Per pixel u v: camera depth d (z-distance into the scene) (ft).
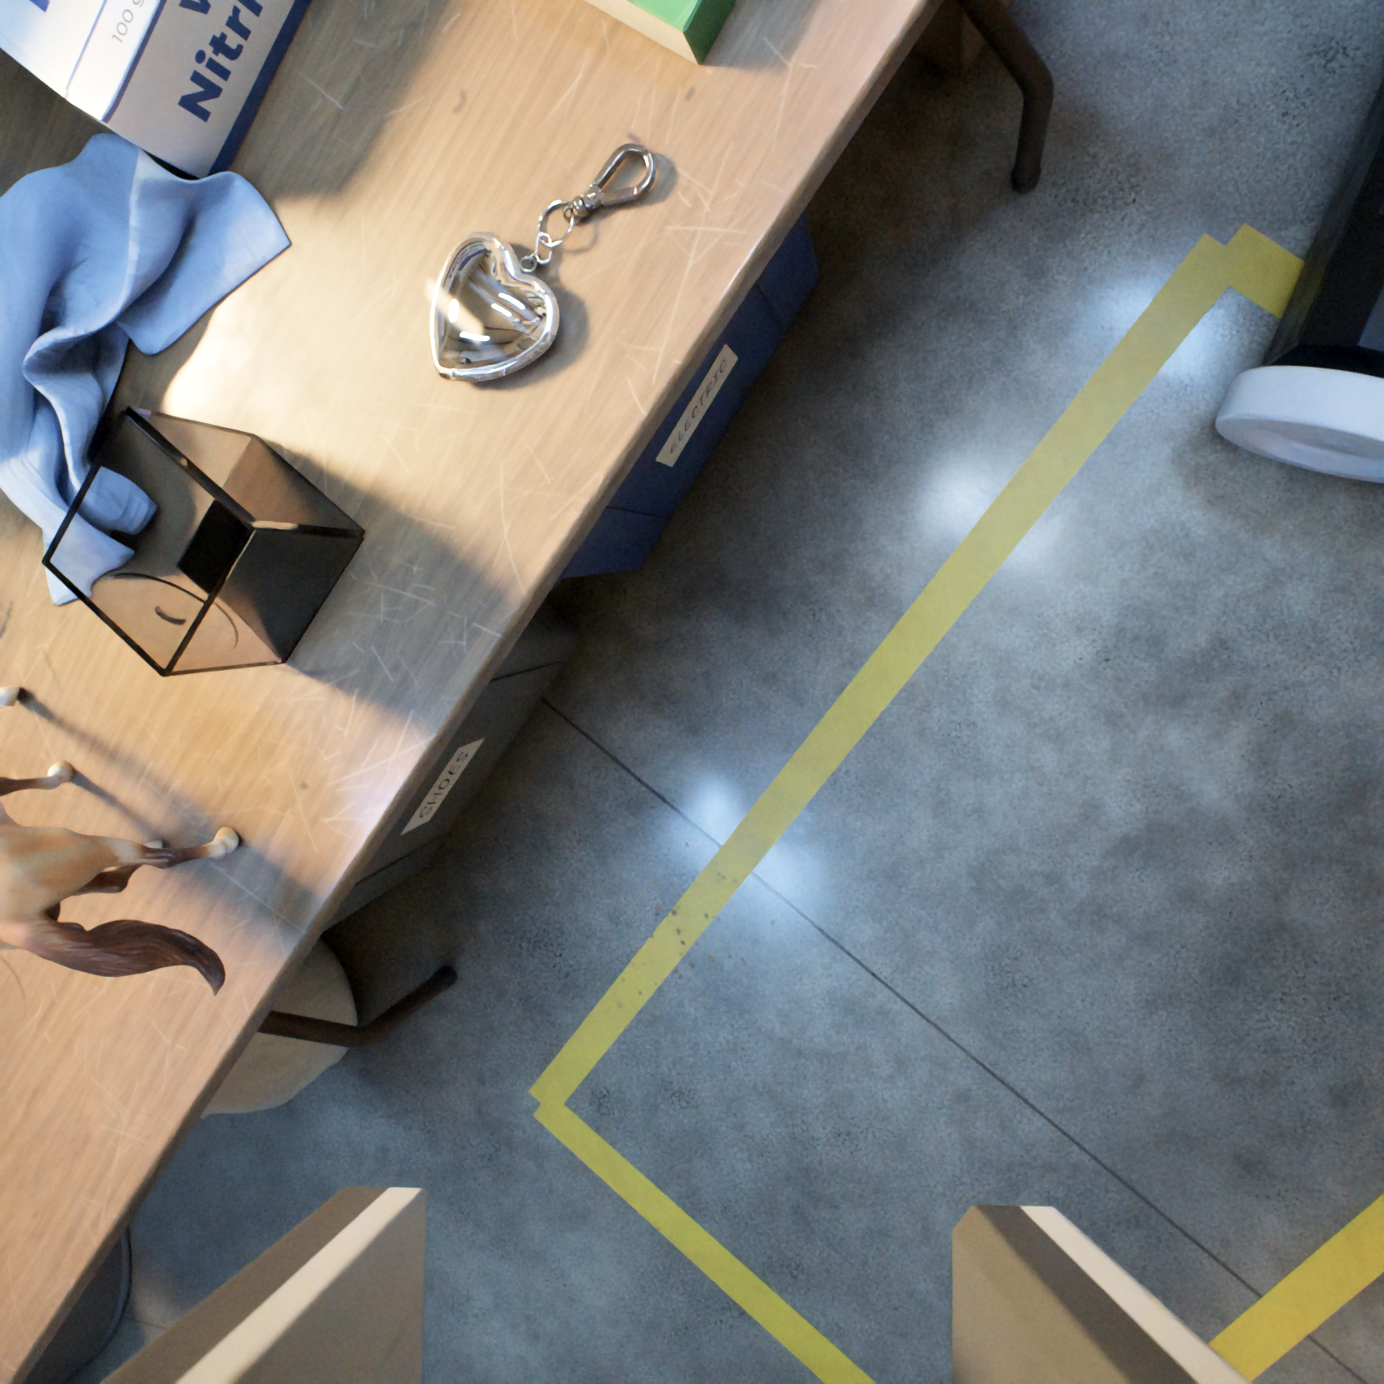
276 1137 4.822
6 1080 1.831
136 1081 1.745
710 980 4.101
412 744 1.511
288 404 1.499
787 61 1.246
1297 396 2.770
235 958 1.652
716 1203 4.216
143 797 1.665
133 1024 1.731
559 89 1.329
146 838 1.674
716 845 4.023
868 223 3.579
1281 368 2.822
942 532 3.637
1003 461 3.551
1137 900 3.605
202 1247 5.038
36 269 1.465
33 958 1.776
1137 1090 3.686
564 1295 4.479
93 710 1.672
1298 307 2.904
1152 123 3.298
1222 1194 3.647
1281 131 3.202
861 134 3.549
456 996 4.446
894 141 3.522
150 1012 1.717
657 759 4.048
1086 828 3.624
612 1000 4.231
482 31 1.348
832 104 1.237
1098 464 3.467
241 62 1.380
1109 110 3.328
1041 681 3.605
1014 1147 3.837
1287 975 3.498
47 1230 1.849
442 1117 4.544
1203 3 3.218
